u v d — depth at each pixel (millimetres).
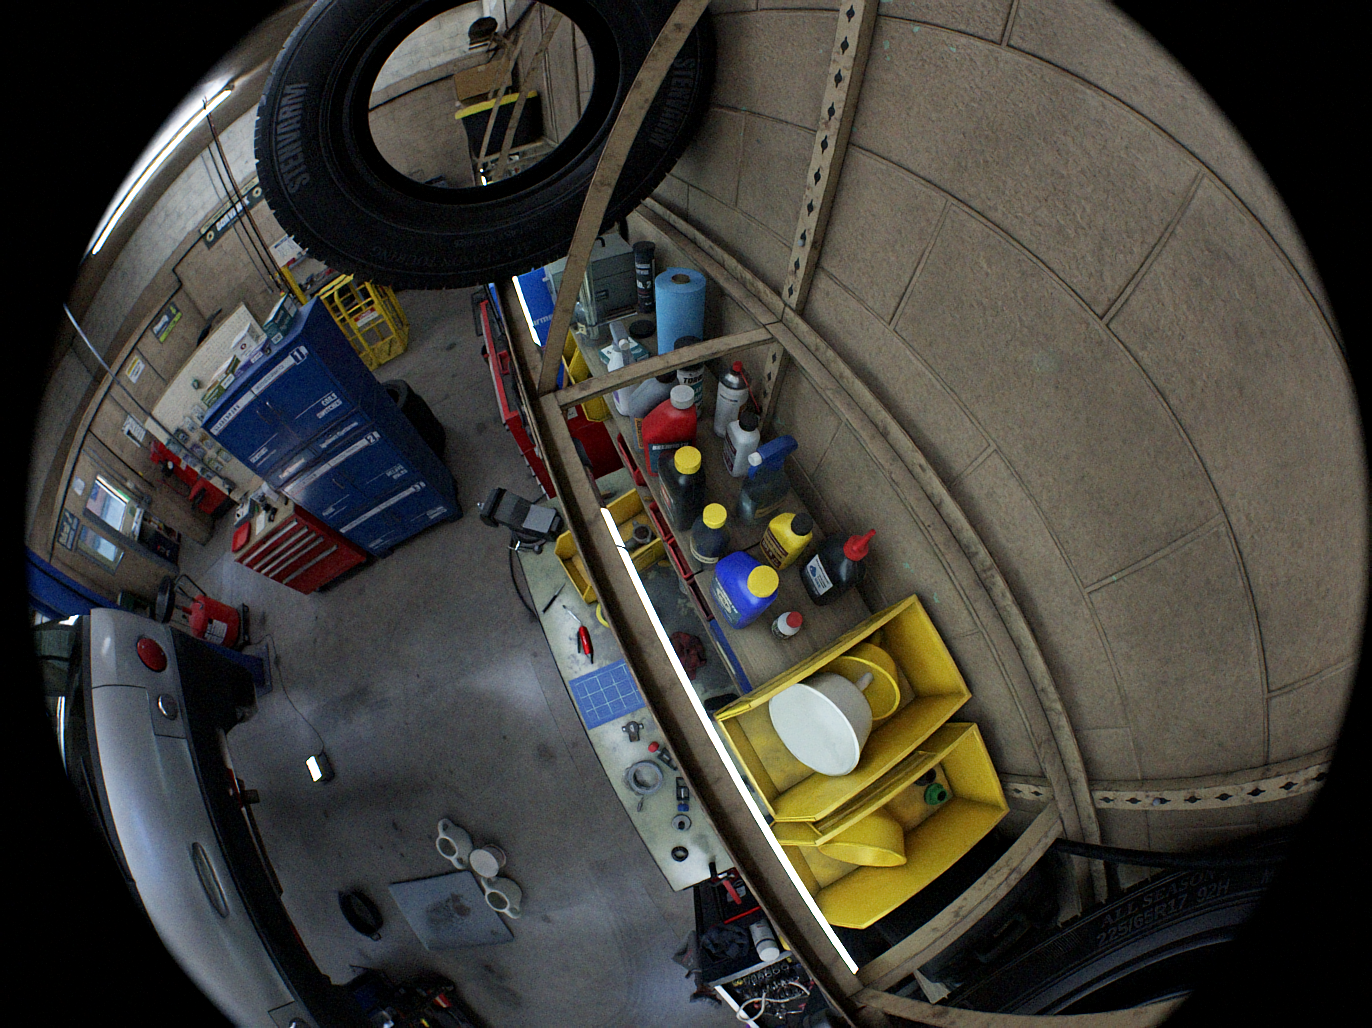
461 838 1568
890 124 236
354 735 1806
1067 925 146
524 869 1619
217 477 1185
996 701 481
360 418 1401
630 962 1387
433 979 1046
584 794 1859
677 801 1105
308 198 214
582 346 1027
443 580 2308
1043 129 108
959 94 146
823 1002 472
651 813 1084
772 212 498
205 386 797
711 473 868
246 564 1398
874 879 473
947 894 412
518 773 1874
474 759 1876
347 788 1631
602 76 382
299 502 1476
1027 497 347
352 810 1568
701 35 265
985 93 124
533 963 1303
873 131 260
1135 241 106
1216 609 125
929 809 582
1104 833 244
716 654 1311
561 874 1633
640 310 1090
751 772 606
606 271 954
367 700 1924
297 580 1845
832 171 338
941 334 366
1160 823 146
